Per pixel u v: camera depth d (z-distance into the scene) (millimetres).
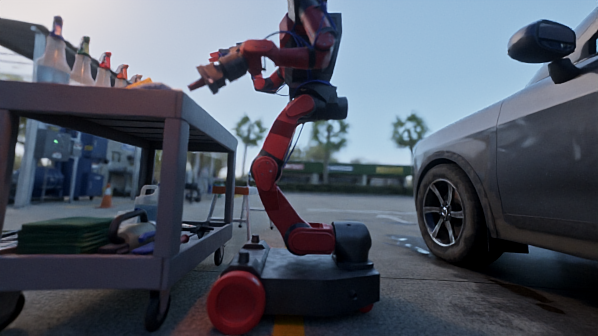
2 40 5298
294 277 920
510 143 1330
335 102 1138
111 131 1326
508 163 1335
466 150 1630
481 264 1690
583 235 1039
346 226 1108
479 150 1527
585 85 1039
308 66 905
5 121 846
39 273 801
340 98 1160
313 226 1227
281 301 898
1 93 852
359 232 1091
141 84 880
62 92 854
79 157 6138
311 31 930
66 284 798
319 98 1156
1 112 847
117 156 8436
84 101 852
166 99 855
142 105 852
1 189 841
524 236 1277
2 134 841
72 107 850
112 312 965
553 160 1124
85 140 6228
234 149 1618
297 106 1106
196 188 6924
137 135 1502
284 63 890
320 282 908
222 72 842
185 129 886
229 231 1564
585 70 1058
